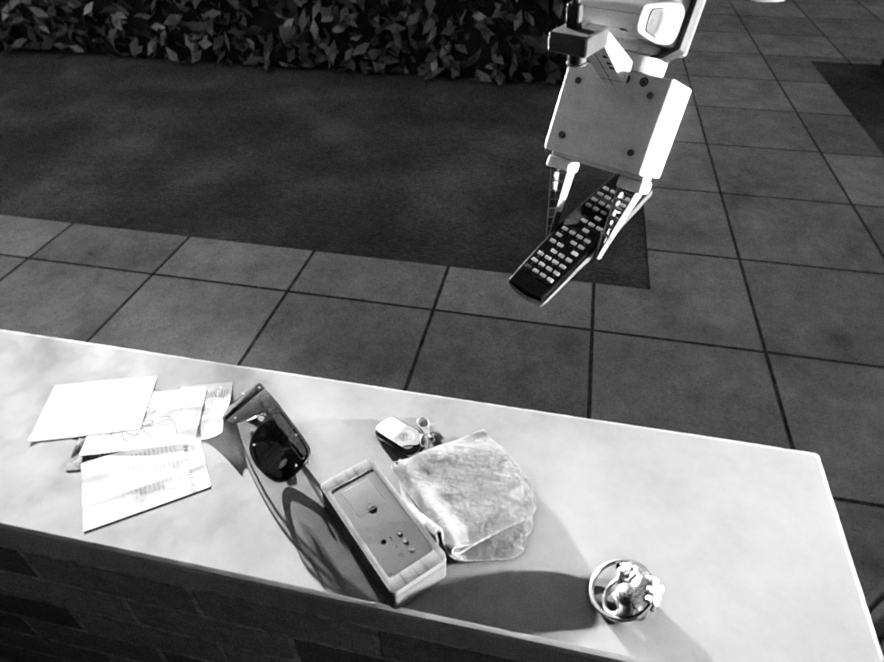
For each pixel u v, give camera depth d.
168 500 0.662
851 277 1.924
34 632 0.948
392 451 0.711
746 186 2.388
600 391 1.559
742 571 0.596
